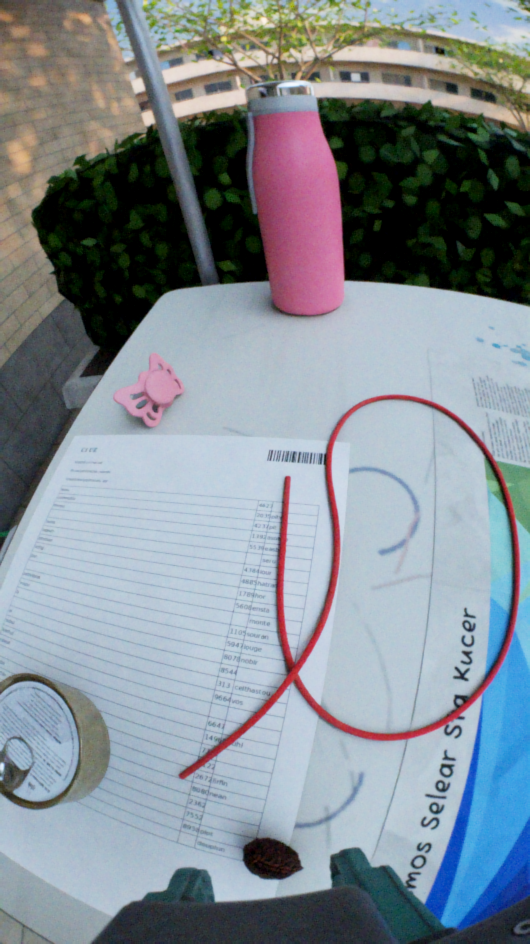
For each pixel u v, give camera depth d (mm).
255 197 229
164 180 420
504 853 95
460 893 90
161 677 174
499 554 172
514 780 114
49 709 147
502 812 108
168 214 479
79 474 256
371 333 284
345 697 155
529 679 136
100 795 146
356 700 154
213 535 210
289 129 163
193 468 238
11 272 1011
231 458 236
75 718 140
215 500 222
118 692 173
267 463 229
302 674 164
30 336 1199
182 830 133
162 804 141
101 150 1161
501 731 128
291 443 234
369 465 216
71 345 1439
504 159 256
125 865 125
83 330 1491
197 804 140
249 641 177
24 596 213
